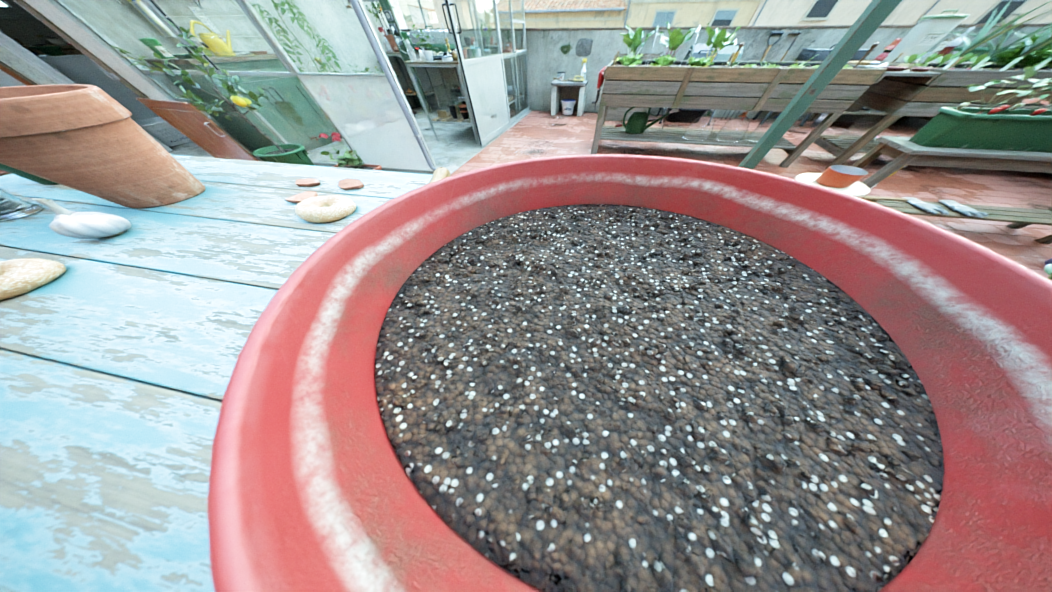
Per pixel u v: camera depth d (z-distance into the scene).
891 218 0.148
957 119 1.050
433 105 4.175
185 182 0.434
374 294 0.153
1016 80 1.534
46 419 0.190
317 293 0.117
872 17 0.632
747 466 0.103
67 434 0.182
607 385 0.130
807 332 0.149
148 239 0.357
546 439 0.112
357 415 0.107
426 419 0.113
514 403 0.124
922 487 0.098
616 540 0.088
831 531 0.088
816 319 0.153
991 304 0.117
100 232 0.343
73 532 0.146
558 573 0.083
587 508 0.090
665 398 0.123
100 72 2.429
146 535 0.145
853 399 0.118
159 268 0.312
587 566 0.083
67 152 0.328
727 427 0.114
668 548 0.086
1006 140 1.075
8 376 0.214
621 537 0.088
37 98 0.293
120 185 0.379
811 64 2.027
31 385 0.208
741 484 0.097
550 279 0.185
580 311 0.158
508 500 0.096
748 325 0.152
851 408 0.119
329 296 0.123
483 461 0.105
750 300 0.166
